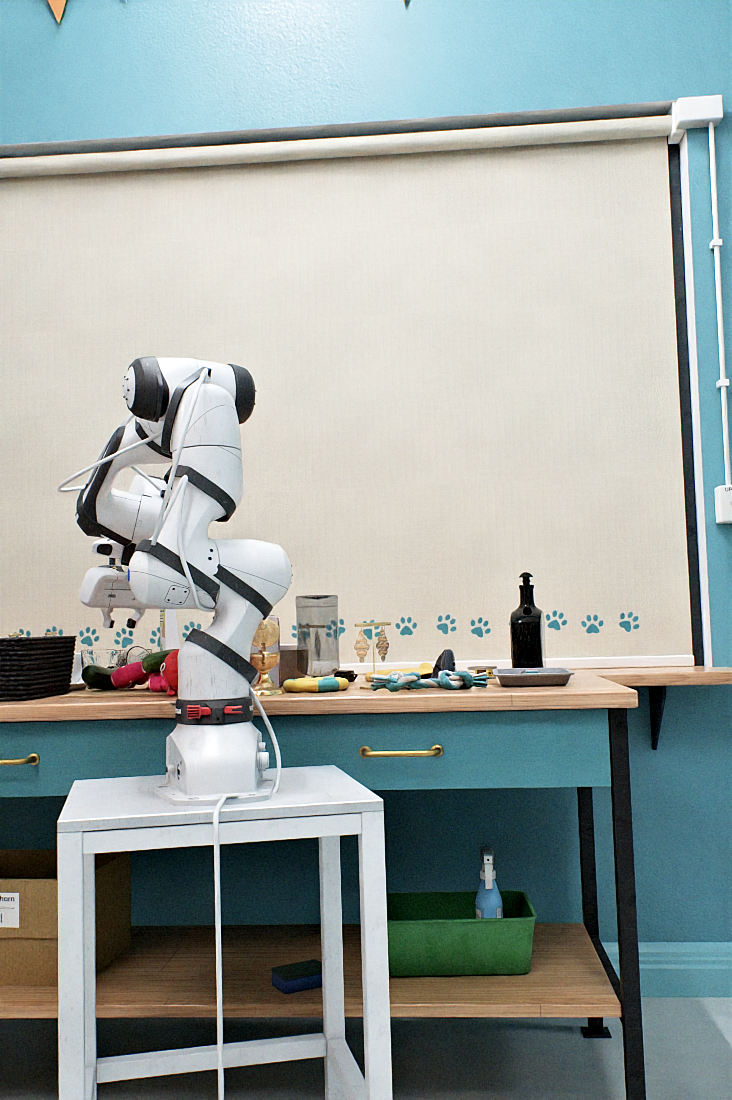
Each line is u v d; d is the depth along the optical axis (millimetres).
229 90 2787
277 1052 1797
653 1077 2106
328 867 1834
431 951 2013
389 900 2207
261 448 2777
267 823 1469
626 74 2706
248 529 2764
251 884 2655
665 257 2728
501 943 2009
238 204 2830
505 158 2780
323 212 2810
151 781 1745
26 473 2824
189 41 2804
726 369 2640
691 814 2581
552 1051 2241
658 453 2695
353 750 1895
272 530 2759
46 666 2099
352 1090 1614
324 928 1825
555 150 2771
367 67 2762
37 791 1936
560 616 2684
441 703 1858
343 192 2809
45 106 2825
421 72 2749
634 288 2730
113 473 1962
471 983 1977
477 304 2760
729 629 2601
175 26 2810
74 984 1403
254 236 2821
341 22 2775
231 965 2122
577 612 2682
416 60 2752
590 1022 2320
